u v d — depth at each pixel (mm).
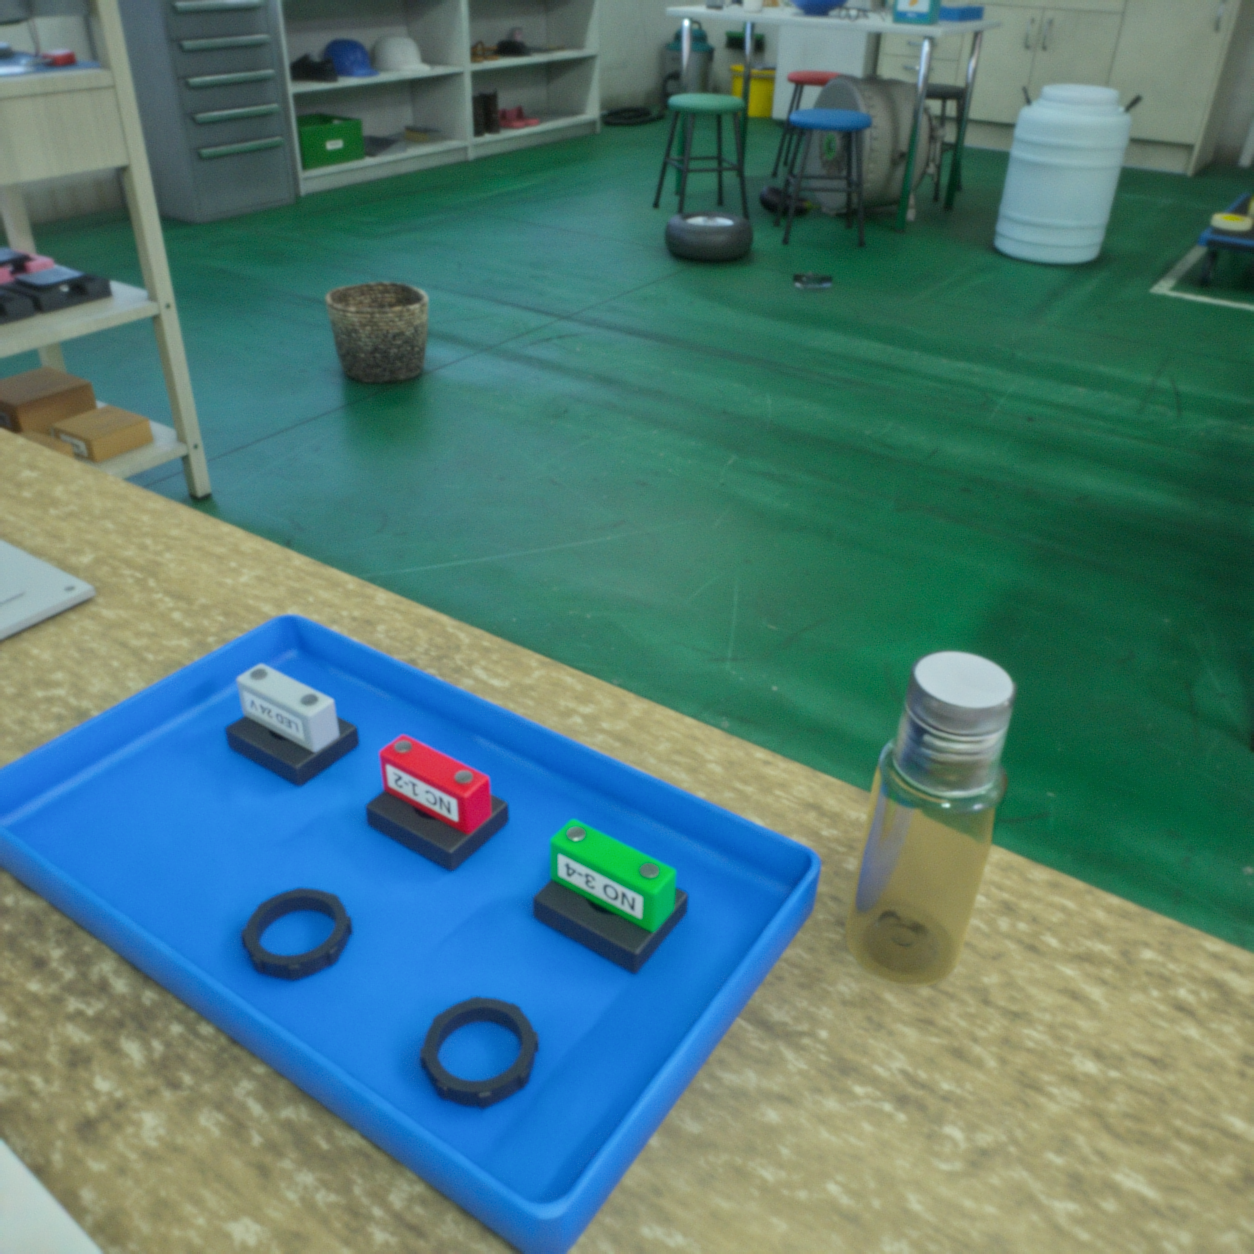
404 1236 258
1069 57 5788
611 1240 259
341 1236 258
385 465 2500
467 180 5155
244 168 4423
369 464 2502
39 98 1803
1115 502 2436
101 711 423
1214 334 3475
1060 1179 274
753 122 6844
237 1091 289
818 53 6401
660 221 4560
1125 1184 274
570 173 5354
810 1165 276
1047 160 3955
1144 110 5704
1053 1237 262
